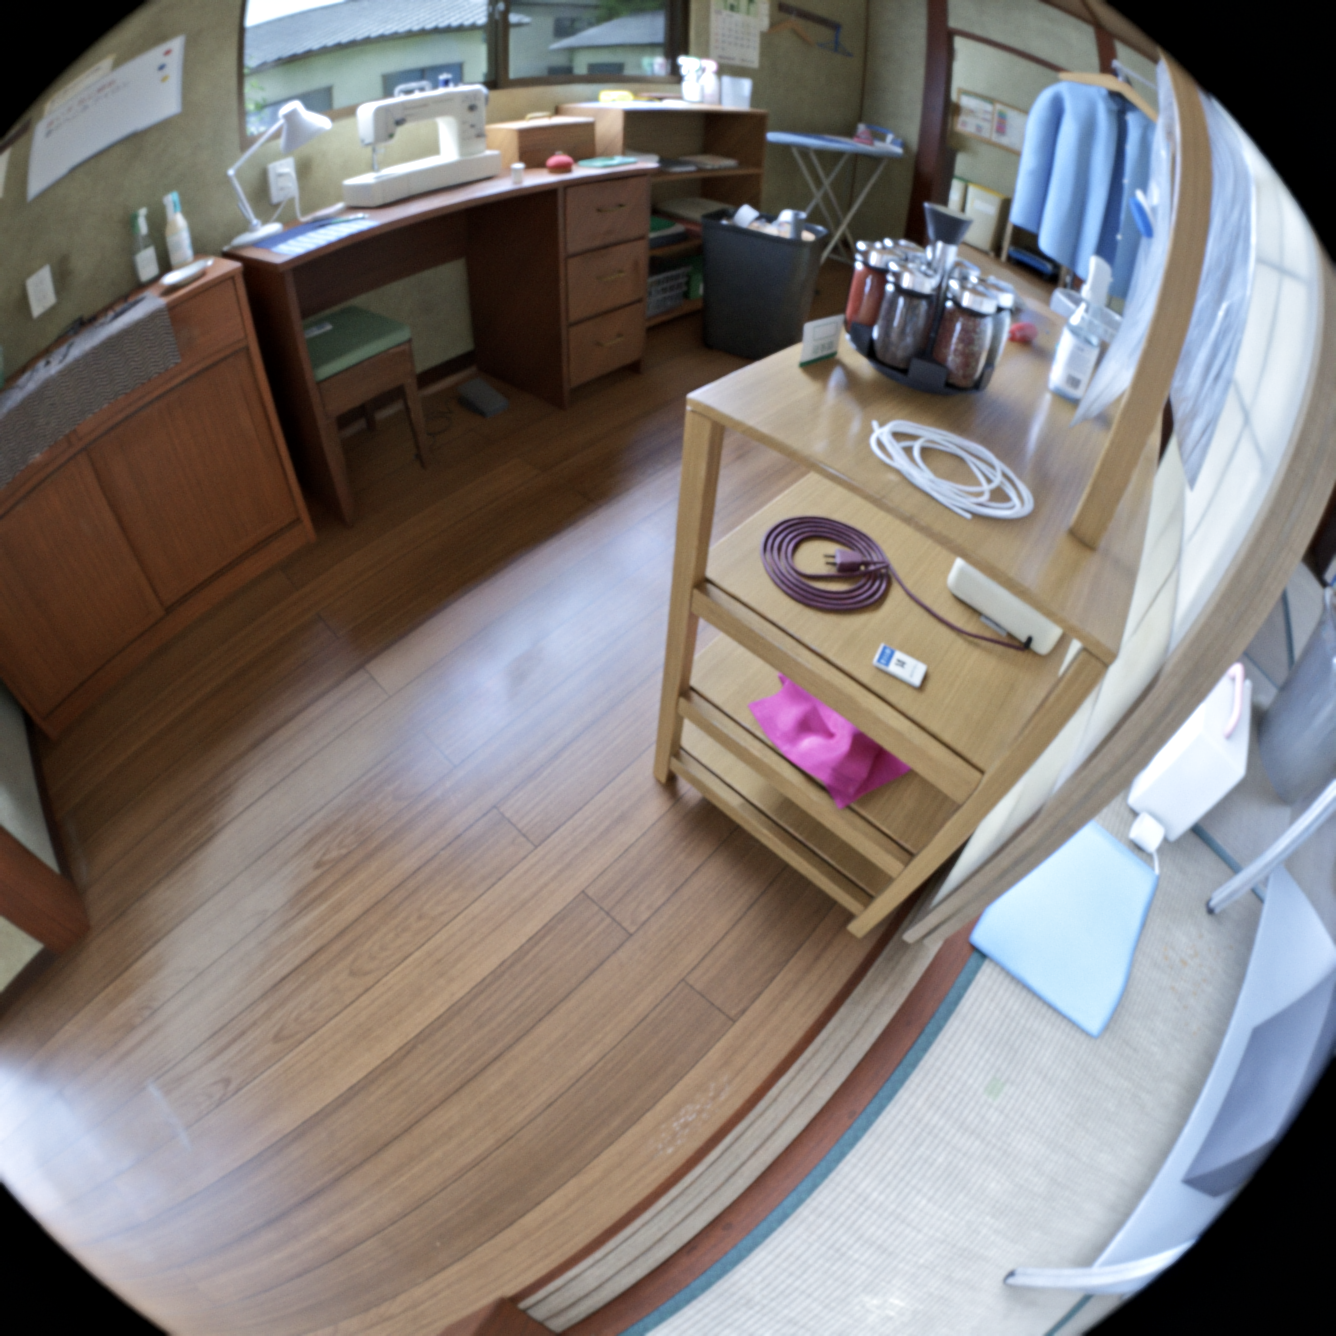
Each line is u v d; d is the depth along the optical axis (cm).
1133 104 70.6
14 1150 40.0
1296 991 50.7
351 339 134.9
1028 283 354.0
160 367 91.8
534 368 185.2
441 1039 85.0
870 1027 86.2
